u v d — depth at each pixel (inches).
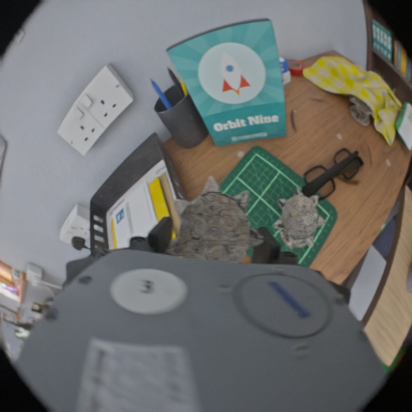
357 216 6.56
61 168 11.07
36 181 9.74
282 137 10.41
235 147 11.64
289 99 11.33
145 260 2.28
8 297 14.28
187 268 2.21
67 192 13.07
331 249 6.86
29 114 5.73
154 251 3.81
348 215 6.90
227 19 8.44
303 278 2.02
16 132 5.37
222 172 11.32
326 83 10.30
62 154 10.34
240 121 9.87
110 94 8.64
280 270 2.24
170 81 11.29
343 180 7.59
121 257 2.25
